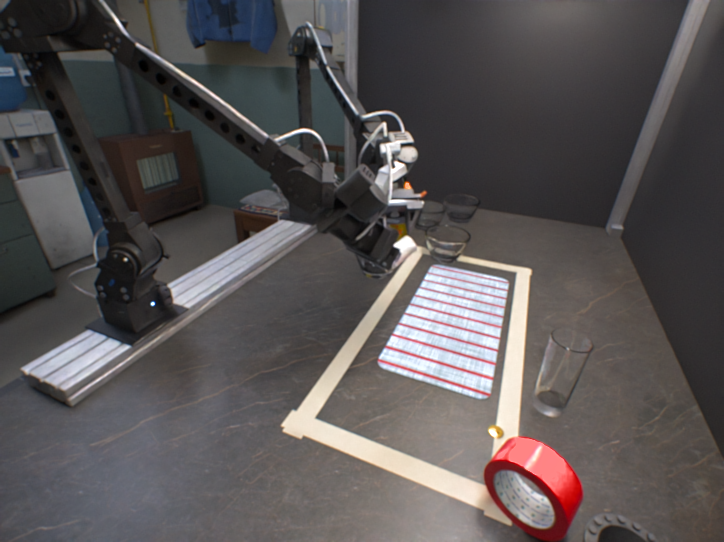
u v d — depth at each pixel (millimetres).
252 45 2455
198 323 848
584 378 732
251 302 928
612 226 1361
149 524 480
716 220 758
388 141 691
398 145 676
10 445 571
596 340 836
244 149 578
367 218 609
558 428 628
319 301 941
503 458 474
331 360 755
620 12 1158
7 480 524
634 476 557
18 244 1918
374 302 944
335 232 615
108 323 764
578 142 1351
